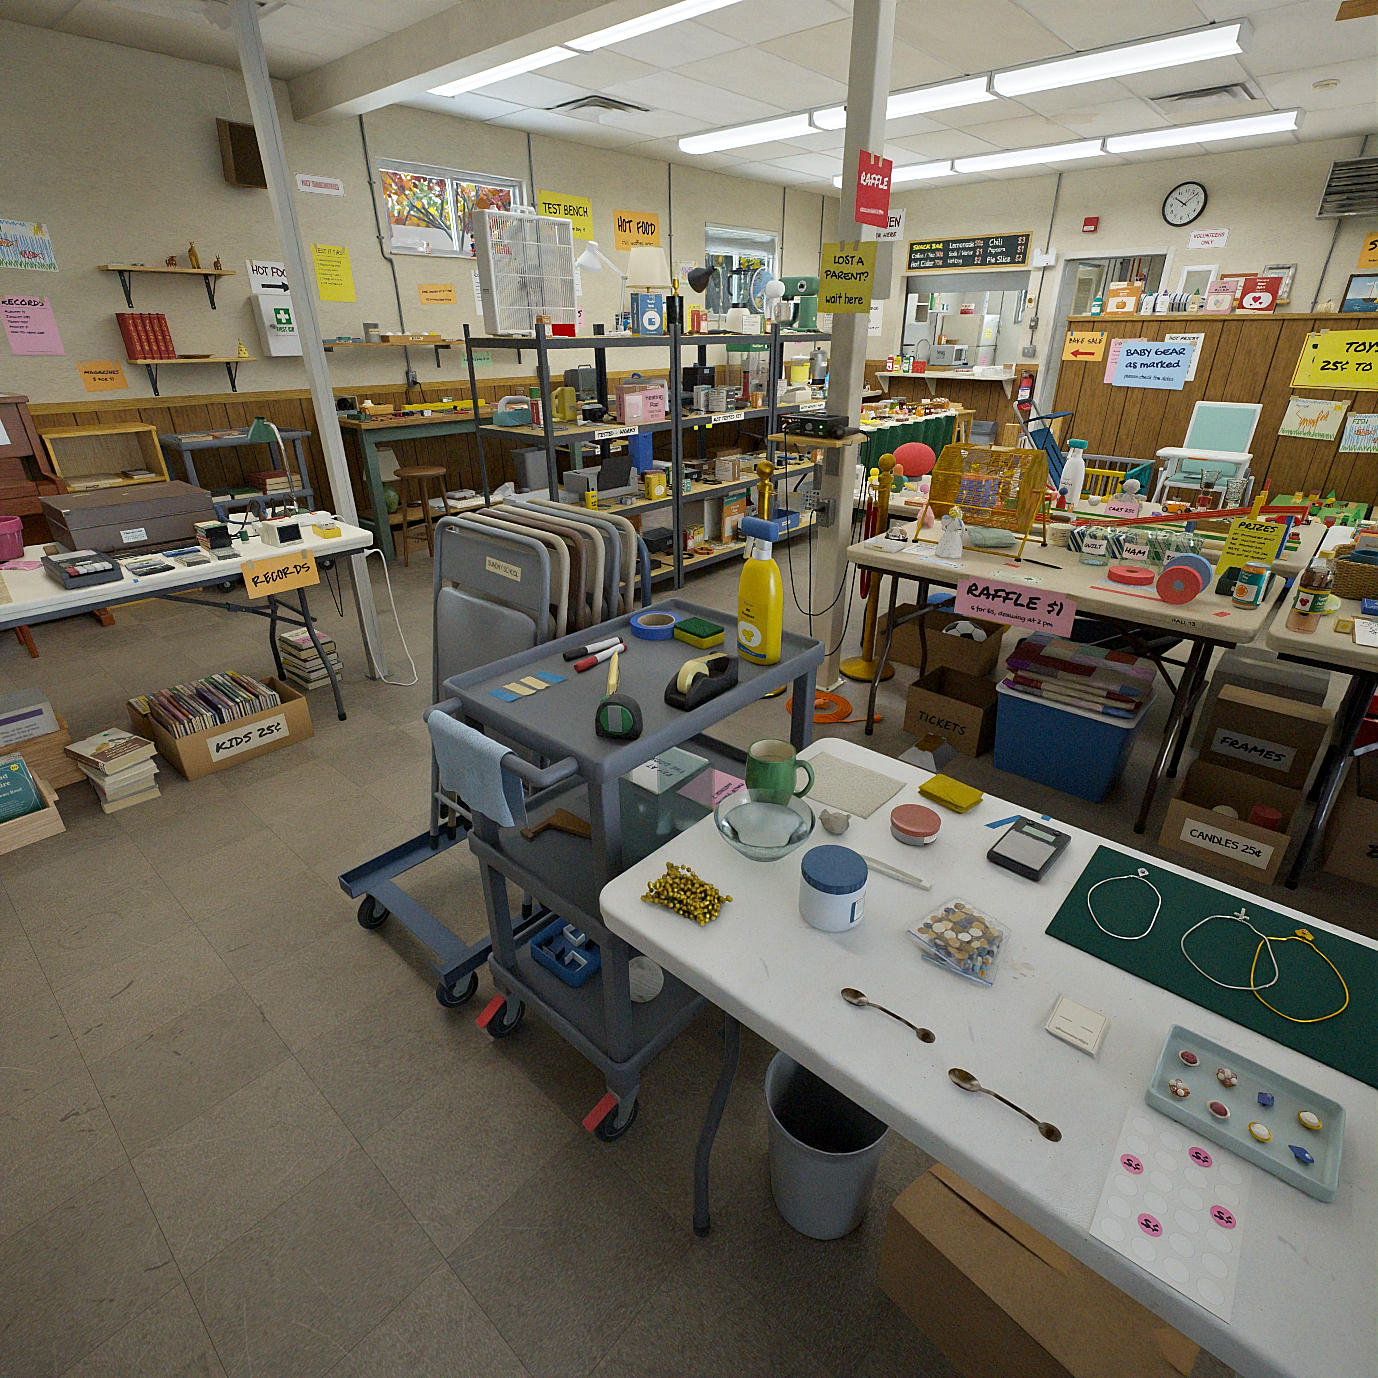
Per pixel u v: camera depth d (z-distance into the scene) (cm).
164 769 273.1
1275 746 249.8
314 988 182.6
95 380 419.6
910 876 106.6
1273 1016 85.1
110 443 431.6
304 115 445.8
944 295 1109.4
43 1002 179.3
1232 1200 67.6
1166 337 494.7
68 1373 116.1
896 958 93.4
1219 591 218.2
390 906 189.8
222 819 245.3
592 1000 155.6
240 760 276.6
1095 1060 80.5
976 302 1149.1
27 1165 144.7
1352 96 485.4
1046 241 747.9
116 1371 116.3
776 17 354.3
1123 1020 85.1
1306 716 243.6
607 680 141.1
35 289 392.1
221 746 270.2
